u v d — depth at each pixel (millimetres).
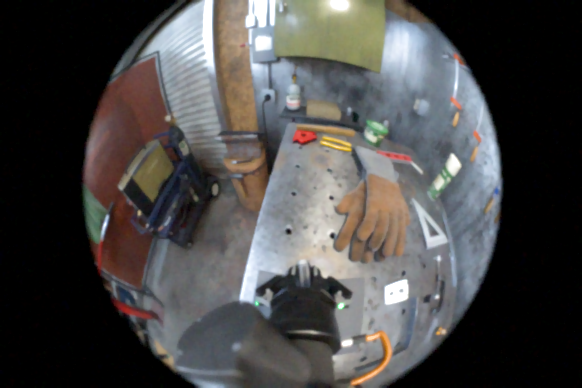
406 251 237
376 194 277
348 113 876
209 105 946
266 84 821
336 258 249
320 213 317
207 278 869
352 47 392
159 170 654
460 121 171
